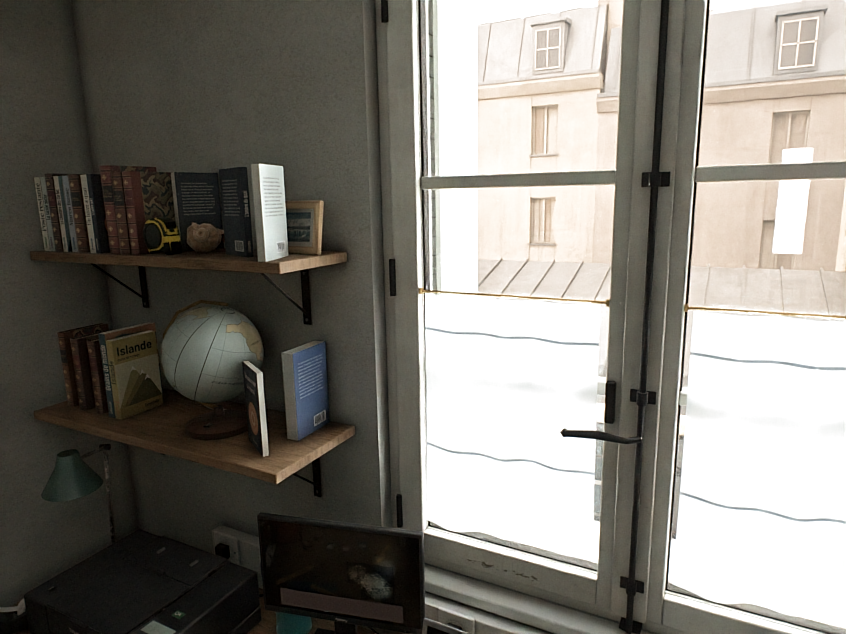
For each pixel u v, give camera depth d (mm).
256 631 1384
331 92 1224
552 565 1223
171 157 1477
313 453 1224
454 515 1276
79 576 1376
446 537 1331
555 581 1218
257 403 1185
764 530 1003
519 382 1168
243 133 1354
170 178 1364
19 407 1503
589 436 1067
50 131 1519
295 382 1250
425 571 1367
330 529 1236
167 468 1721
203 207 1382
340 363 1347
